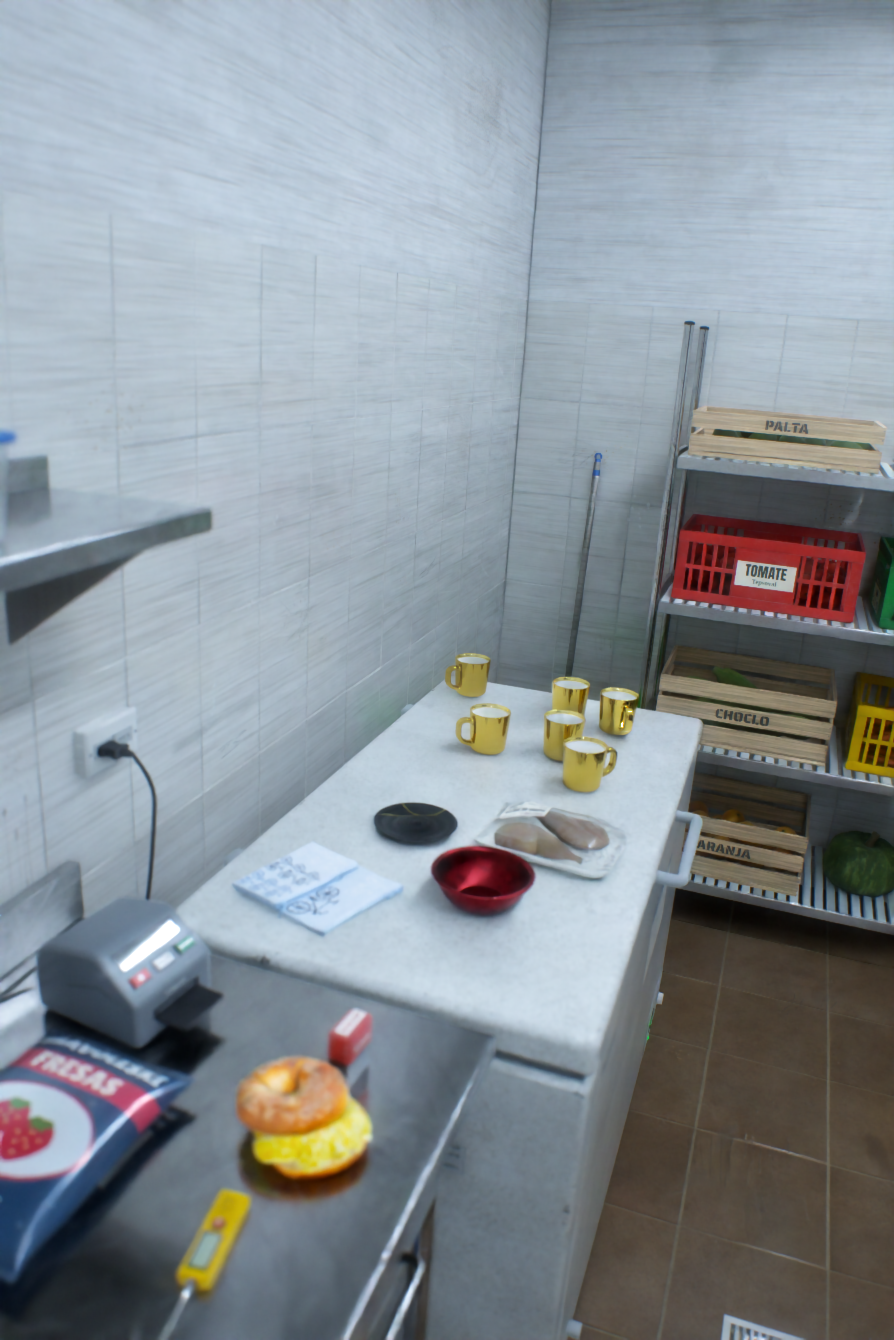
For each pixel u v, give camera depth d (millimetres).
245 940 1424
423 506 2571
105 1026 1180
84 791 1436
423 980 1360
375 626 2397
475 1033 1246
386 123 2003
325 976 1369
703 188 2894
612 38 2858
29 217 1150
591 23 2864
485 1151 1360
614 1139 1952
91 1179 952
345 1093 1057
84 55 1187
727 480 3108
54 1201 913
